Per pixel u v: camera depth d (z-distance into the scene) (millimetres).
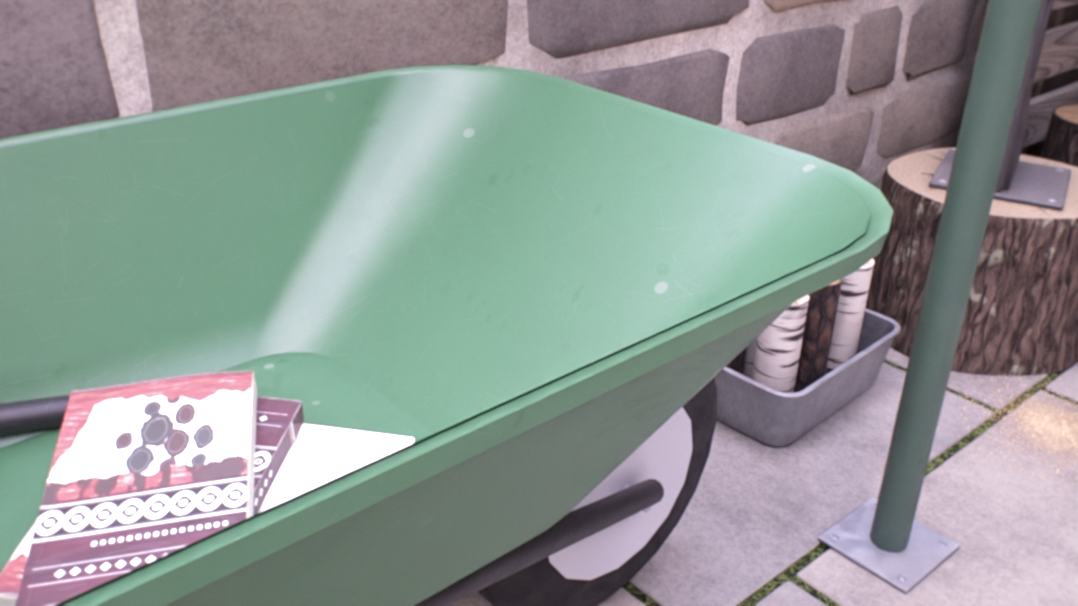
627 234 827
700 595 1099
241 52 950
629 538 1036
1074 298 1493
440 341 856
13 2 806
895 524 1140
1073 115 1931
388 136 988
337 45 1014
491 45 1149
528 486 571
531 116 971
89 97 871
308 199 942
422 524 510
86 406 708
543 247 863
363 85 979
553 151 927
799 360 1402
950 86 1931
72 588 576
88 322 821
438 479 483
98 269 826
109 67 882
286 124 929
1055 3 1939
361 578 508
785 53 1531
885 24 1693
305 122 941
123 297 838
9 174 785
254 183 910
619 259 816
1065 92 2134
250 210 907
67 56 848
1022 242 1437
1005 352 1518
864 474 1302
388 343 880
